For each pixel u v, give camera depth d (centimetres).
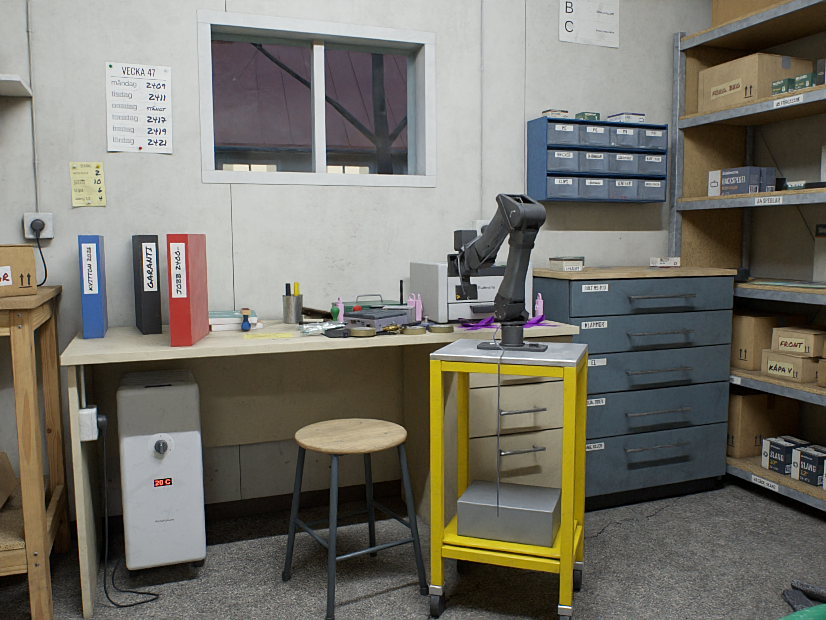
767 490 293.3
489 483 212.0
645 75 314.1
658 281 268.8
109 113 239.7
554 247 306.1
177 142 248.6
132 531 208.2
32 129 232.3
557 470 244.5
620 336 265.1
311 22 260.4
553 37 296.3
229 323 235.1
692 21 320.3
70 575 221.9
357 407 275.6
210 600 206.7
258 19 253.7
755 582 214.7
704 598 205.6
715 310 281.6
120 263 245.8
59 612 199.5
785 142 316.1
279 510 274.5
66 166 236.9
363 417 276.9
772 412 301.2
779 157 319.6
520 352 191.6
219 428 257.8
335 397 272.1
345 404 273.8
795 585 204.8
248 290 262.2
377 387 277.7
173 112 247.2
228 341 209.2
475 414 231.2
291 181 263.5
